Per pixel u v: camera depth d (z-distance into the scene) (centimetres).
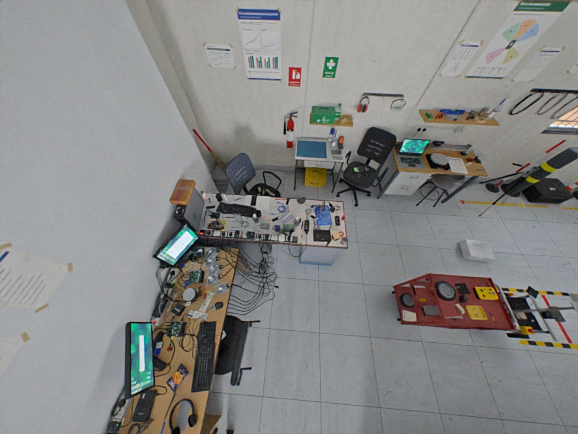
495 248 280.0
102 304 120.0
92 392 117.6
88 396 115.3
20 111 79.2
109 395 129.4
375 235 288.5
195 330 159.0
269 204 223.1
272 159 337.1
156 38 194.3
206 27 190.9
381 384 199.6
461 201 323.3
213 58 212.9
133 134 134.3
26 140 81.5
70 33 94.4
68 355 103.0
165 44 205.2
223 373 168.2
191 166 212.3
